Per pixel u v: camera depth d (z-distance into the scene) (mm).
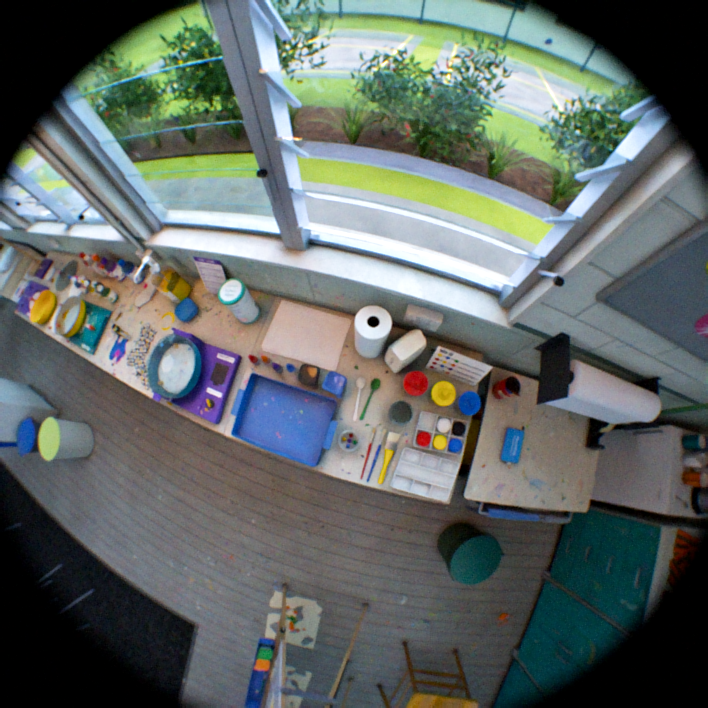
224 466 1595
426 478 891
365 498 1553
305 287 961
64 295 1142
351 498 1553
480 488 912
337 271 794
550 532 1422
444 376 1000
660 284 338
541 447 948
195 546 1411
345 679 1111
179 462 1588
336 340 1032
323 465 909
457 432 921
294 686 1080
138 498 1485
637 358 608
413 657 1168
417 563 1413
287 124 428
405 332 1049
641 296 393
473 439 1631
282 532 1478
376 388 981
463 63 1585
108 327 1066
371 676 1120
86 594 1124
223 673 1083
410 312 847
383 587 1363
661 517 952
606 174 283
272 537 1465
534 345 820
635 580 682
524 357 931
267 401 970
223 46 241
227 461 1606
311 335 1037
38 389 1702
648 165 220
